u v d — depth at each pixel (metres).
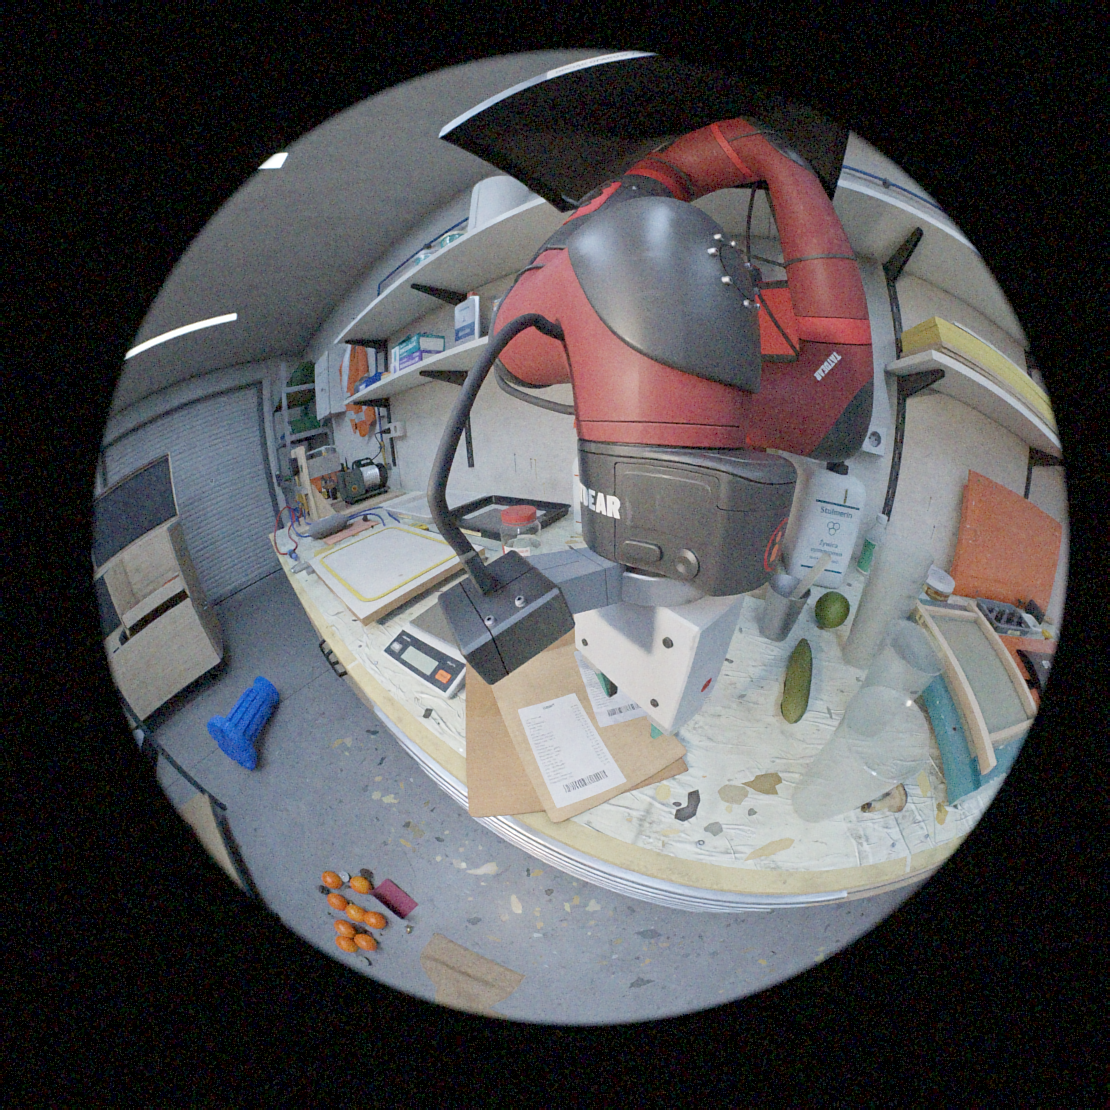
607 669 0.194
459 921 0.301
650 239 0.070
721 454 0.097
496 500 1.059
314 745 0.787
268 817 0.328
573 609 0.122
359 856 0.411
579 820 0.184
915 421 0.387
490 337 0.183
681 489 0.102
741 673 0.333
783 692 0.276
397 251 0.905
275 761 0.602
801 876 0.082
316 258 0.684
